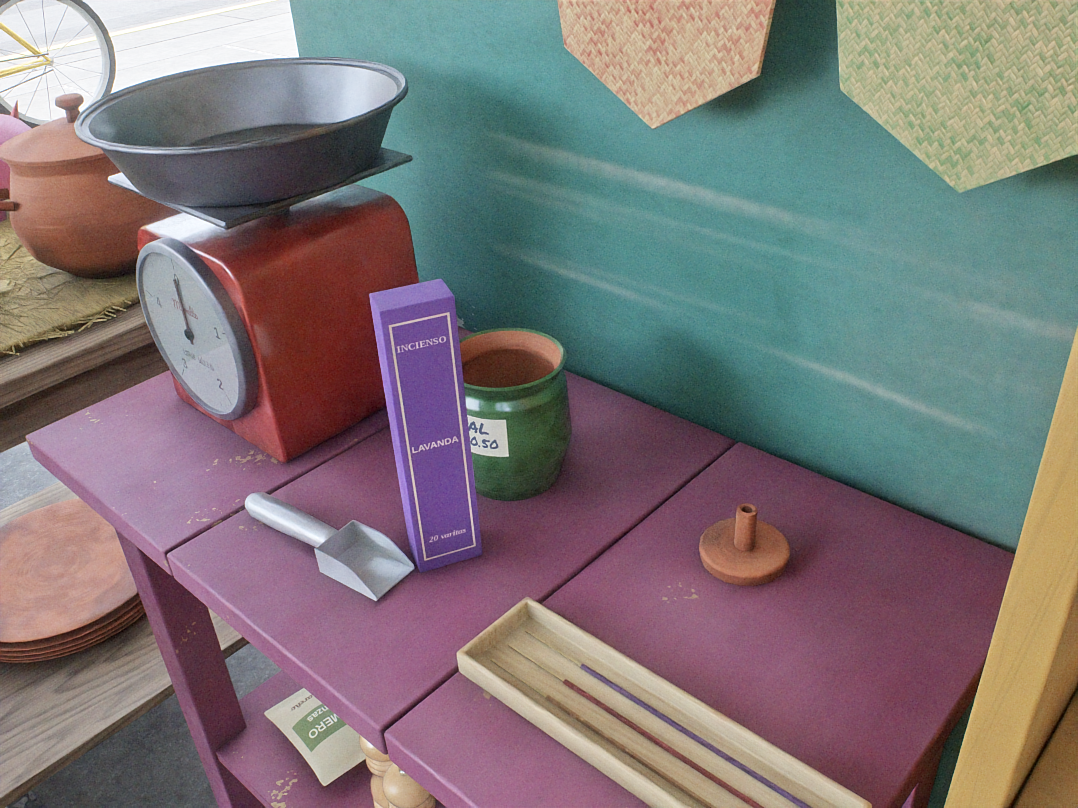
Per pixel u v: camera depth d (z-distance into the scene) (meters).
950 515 0.757
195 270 0.786
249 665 1.653
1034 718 0.368
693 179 0.787
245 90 0.922
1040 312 0.641
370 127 0.776
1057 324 0.637
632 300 0.891
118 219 1.123
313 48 1.053
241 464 0.866
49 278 1.208
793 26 0.673
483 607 0.700
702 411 0.891
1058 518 0.323
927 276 0.685
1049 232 0.615
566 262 0.929
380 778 1.019
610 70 0.726
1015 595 0.348
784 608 0.683
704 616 0.681
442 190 1.008
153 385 0.993
